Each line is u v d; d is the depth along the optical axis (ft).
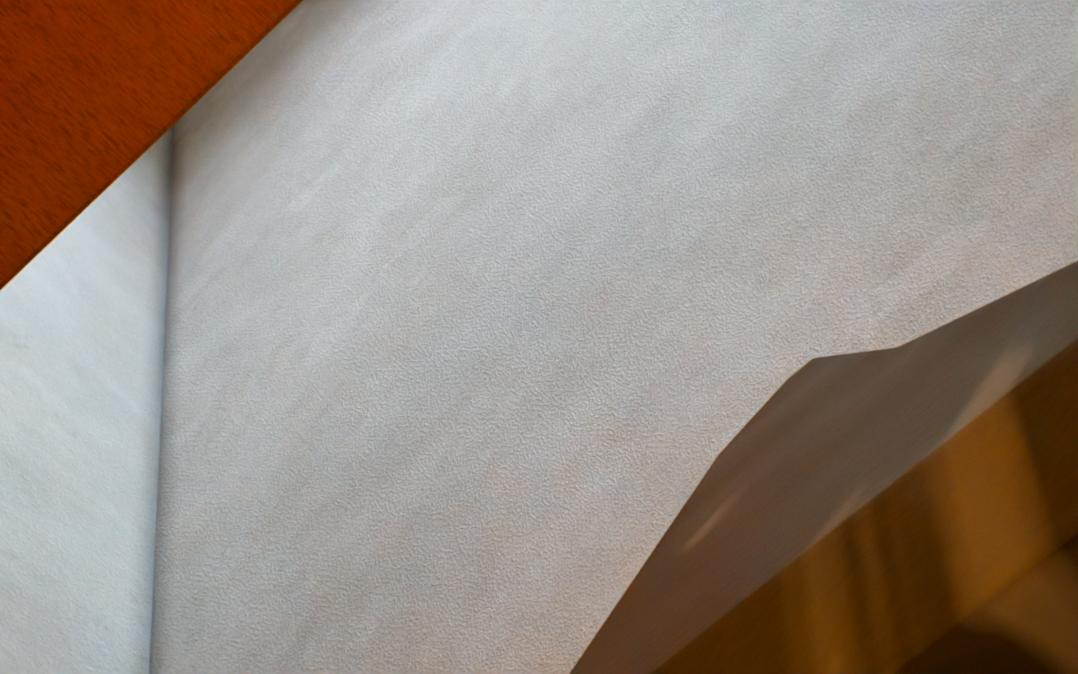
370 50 17.557
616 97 14.002
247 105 18.731
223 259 16.849
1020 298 0.246
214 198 17.836
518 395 12.437
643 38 14.282
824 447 0.259
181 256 17.506
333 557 12.704
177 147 19.283
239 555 13.526
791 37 12.927
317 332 14.829
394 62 17.033
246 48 12.679
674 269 12.147
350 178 16.153
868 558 0.183
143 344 16.312
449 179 14.949
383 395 13.575
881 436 0.225
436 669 11.228
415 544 12.165
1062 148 10.418
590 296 12.596
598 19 14.950
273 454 14.099
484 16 16.377
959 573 0.173
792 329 10.988
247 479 14.125
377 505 12.740
